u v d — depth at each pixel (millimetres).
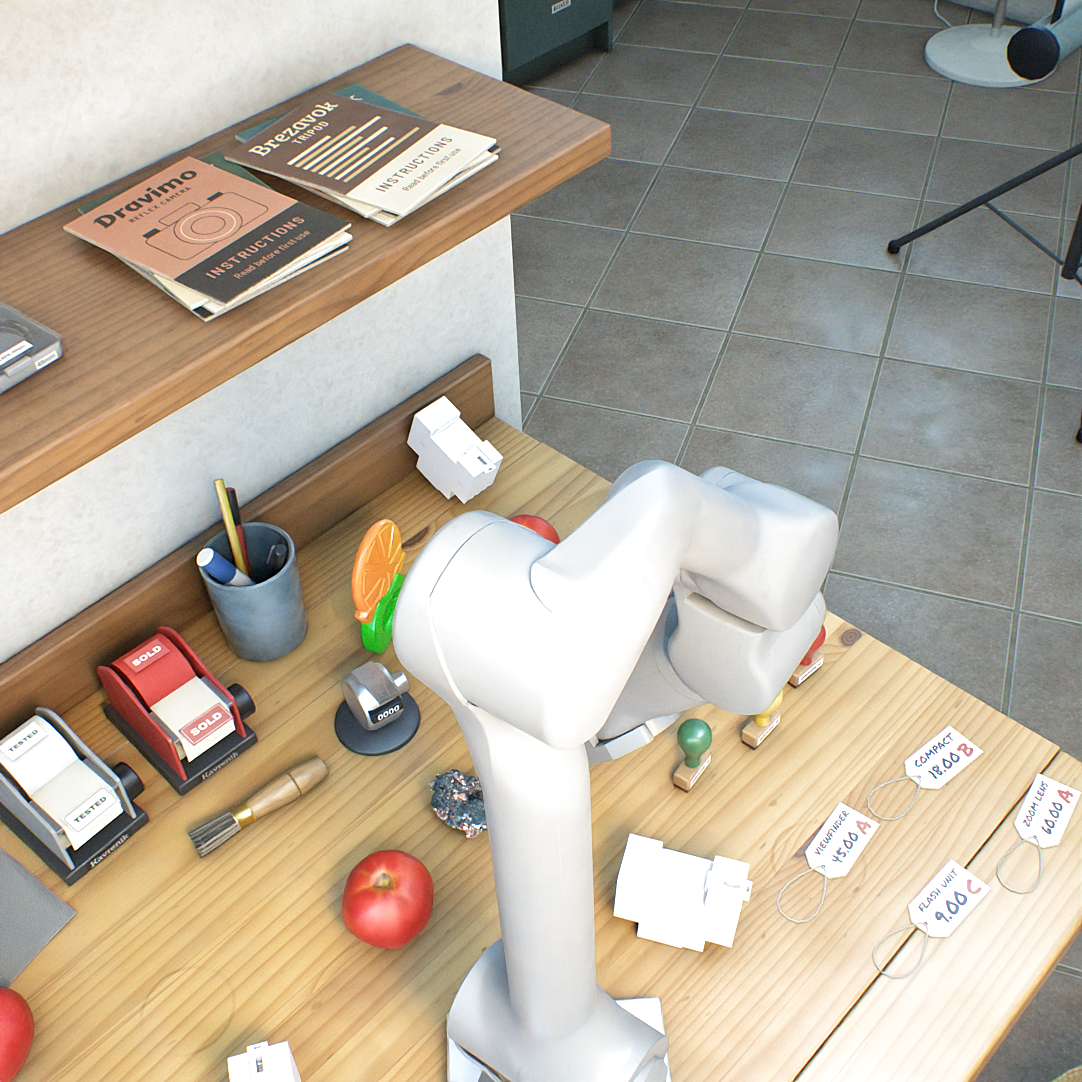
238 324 754
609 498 487
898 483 2334
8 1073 822
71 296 782
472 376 1237
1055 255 2815
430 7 1012
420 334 1187
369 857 890
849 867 924
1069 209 2940
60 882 945
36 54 800
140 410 717
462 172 854
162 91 875
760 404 2506
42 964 901
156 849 961
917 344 2616
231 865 949
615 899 868
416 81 961
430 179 837
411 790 988
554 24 3360
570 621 434
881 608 2128
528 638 437
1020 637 2072
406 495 1220
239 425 1075
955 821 949
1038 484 2316
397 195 825
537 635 436
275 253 784
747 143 3212
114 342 747
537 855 544
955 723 1010
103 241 802
